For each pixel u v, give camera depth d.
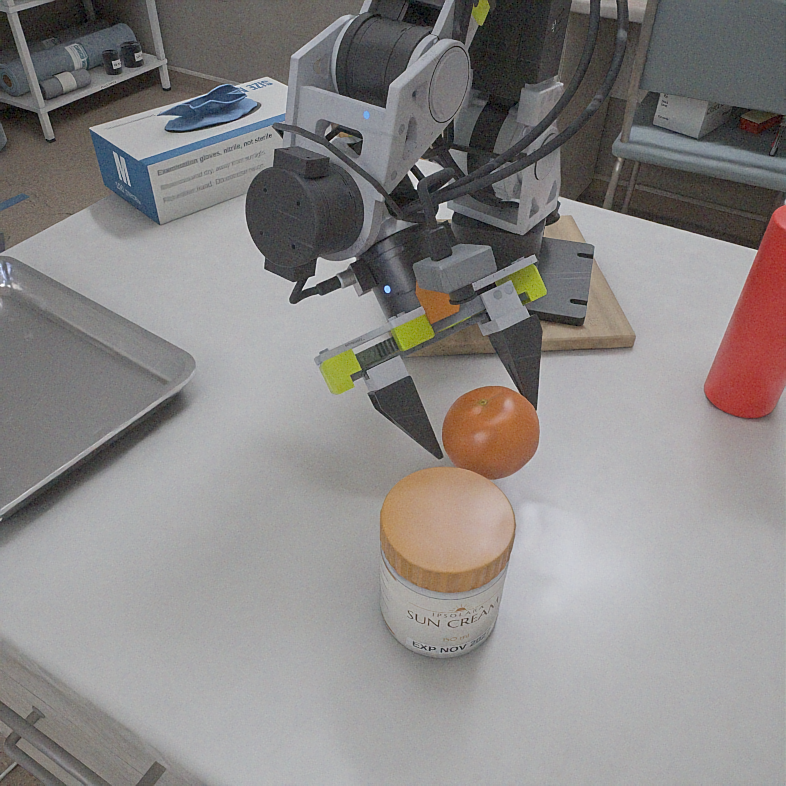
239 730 0.398
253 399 0.591
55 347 0.633
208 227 0.788
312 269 0.450
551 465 0.543
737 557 0.486
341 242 0.441
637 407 0.590
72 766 0.514
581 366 0.627
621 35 0.391
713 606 0.458
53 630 0.440
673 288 0.716
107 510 0.506
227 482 0.526
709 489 0.528
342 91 0.453
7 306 0.676
